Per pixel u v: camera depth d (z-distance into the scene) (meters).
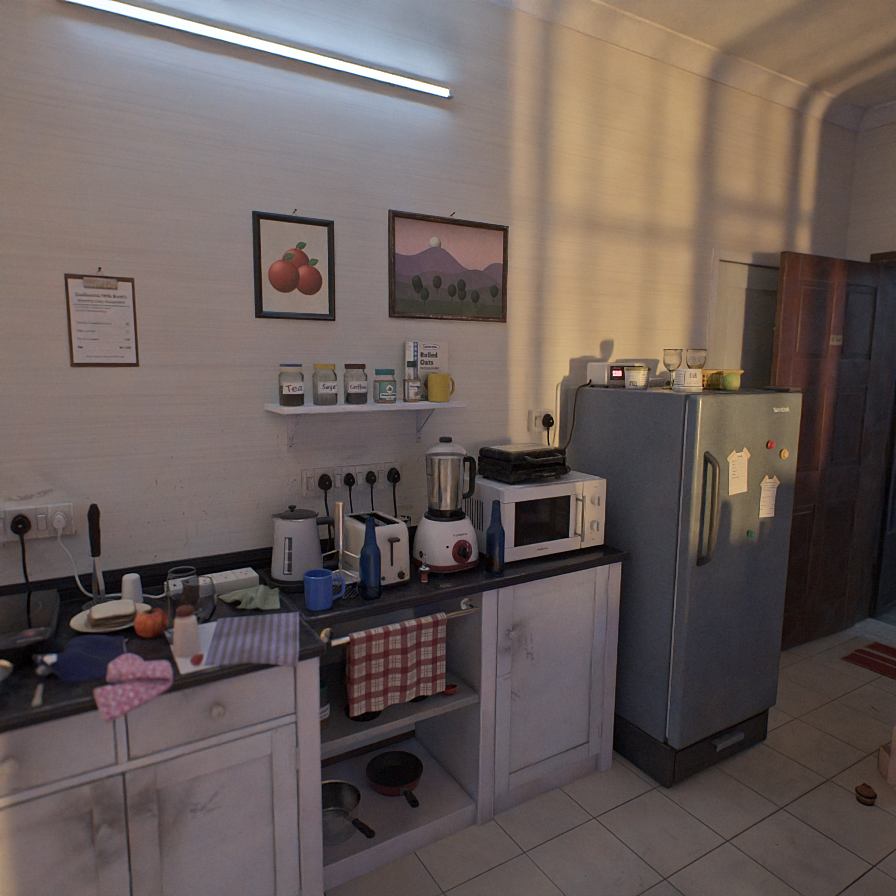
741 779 2.388
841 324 3.296
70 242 1.716
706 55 2.804
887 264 3.480
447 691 2.042
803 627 3.476
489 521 2.187
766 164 3.192
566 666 2.267
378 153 2.134
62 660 1.373
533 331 2.563
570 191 2.573
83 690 1.327
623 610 2.440
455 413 2.419
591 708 2.350
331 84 2.025
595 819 2.174
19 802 1.281
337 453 2.190
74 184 1.705
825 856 2.021
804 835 2.110
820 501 3.404
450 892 1.871
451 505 2.052
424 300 2.283
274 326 2.026
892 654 3.406
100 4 1.661
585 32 2.499
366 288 2.171
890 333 3.602
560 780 2.329
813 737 2.659
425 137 2.215
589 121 2.579
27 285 1.679
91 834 1.360
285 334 2.047
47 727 1.284
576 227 2.612
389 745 2.444
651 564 2.307
